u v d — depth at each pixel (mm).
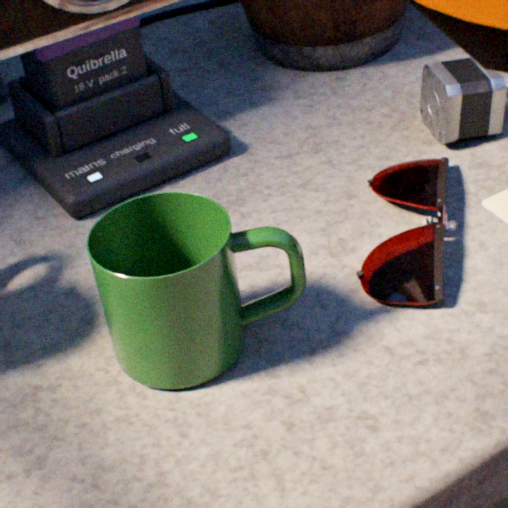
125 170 888
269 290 800
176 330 712
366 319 769
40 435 726
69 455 711
